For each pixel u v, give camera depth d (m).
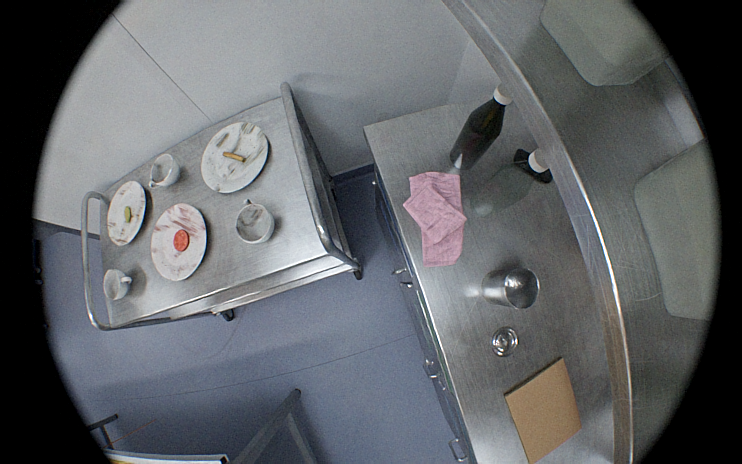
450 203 0.554
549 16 0.246
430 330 0.783
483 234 0.551
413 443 1.266
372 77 0.773
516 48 0.231
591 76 0.228
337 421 1.292
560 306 0.522
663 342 0.175
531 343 0.510
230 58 0.510
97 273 1.426
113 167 0.612
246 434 1.266
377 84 0.814
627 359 0.176
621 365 0.184
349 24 0.545
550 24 0.243
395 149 0.584
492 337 0.513
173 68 0.449
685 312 0.179
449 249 0.539
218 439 1.252
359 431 1.282
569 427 0.458
